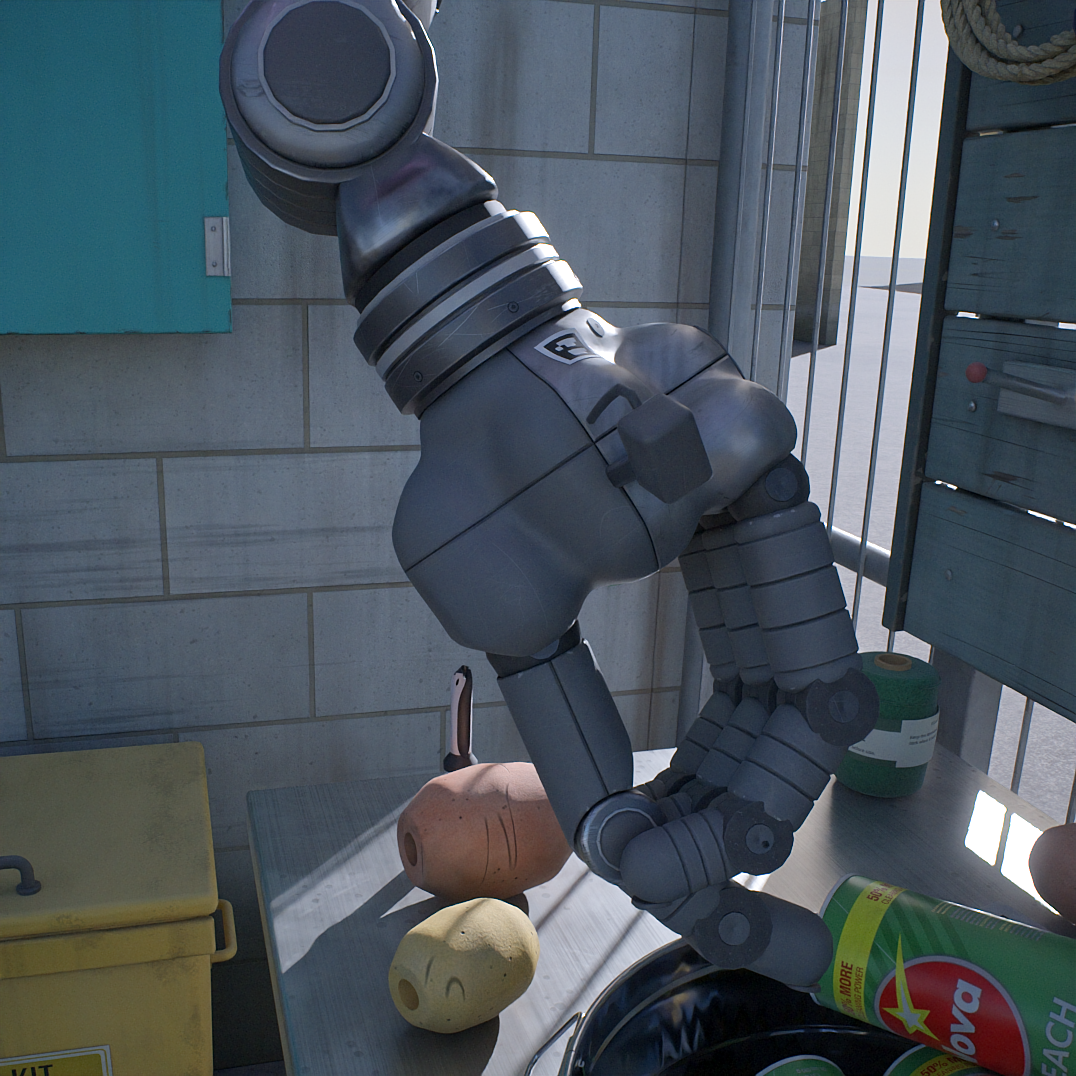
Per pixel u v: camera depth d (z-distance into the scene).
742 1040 0.587
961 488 1.027
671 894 0.389
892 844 0.844
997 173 0.930
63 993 1.214
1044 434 0.900
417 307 0.396
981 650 0.986
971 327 0.976
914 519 1.068
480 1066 0.606
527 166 1.570
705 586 0.470
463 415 0.403
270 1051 1.861
